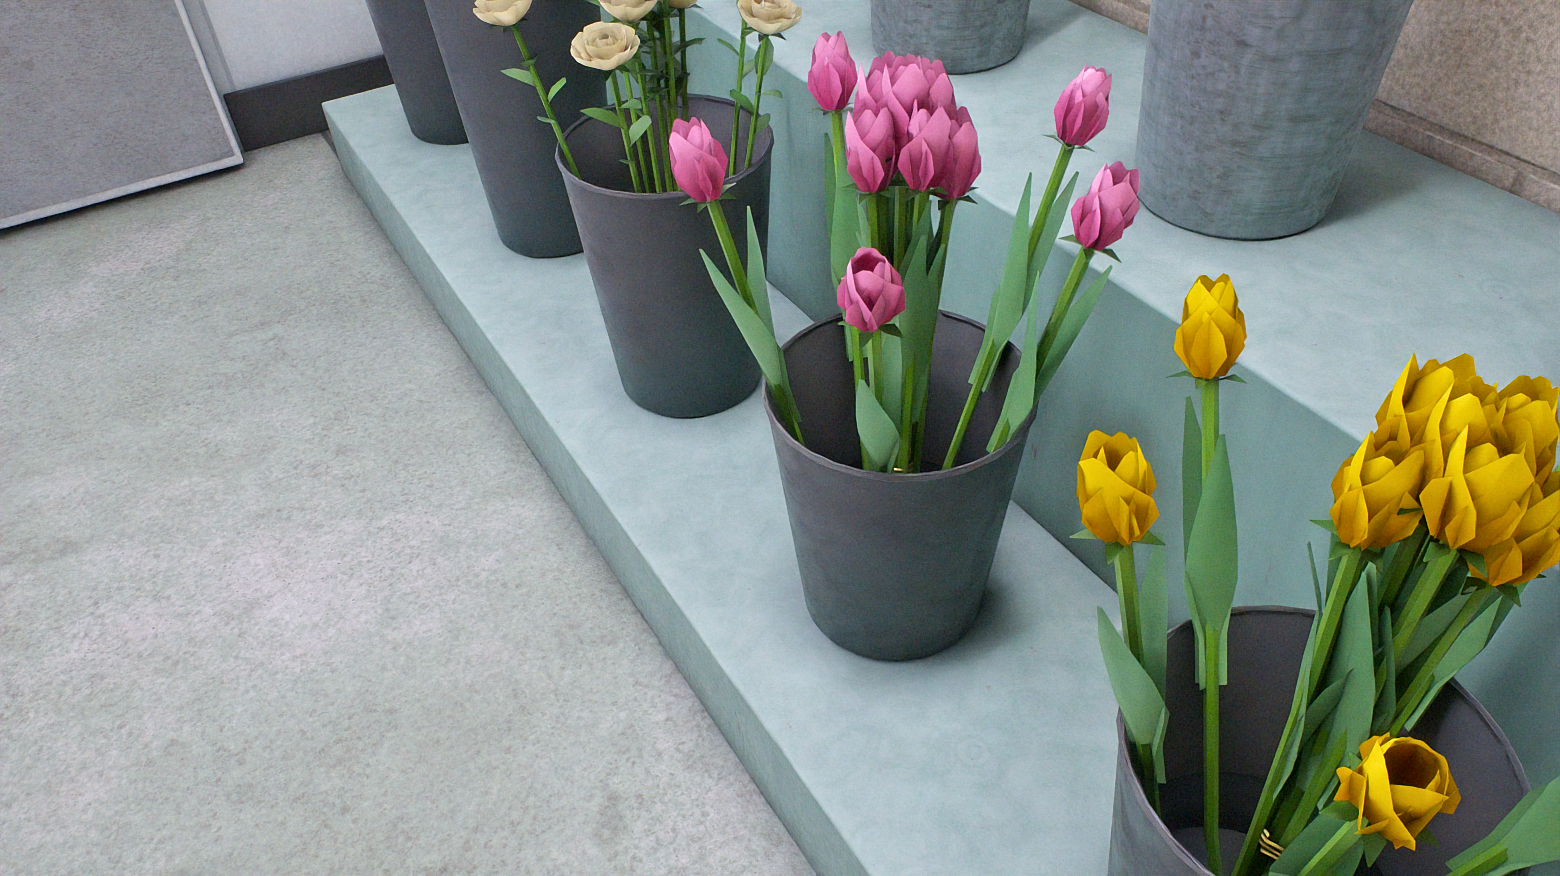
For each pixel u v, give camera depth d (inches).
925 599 33.63
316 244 65.96
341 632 44.06
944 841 31.48
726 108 43.21
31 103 64.87
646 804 37.96
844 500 30.80
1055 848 31.19
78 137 67.07
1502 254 32.45
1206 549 24.12
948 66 42.63
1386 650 19.53
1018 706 34.69
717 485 42.56
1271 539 30.77
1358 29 28.97
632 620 43.93
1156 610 21.14
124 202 70.68
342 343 58.47
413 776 39.13
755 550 40.00
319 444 52.54
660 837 37.04
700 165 27.08
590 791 38.41
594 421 45.64
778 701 35.18
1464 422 16.58
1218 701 26.12
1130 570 19.62
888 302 23.69
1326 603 21.02
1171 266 32.67
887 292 23.33
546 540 47.33
